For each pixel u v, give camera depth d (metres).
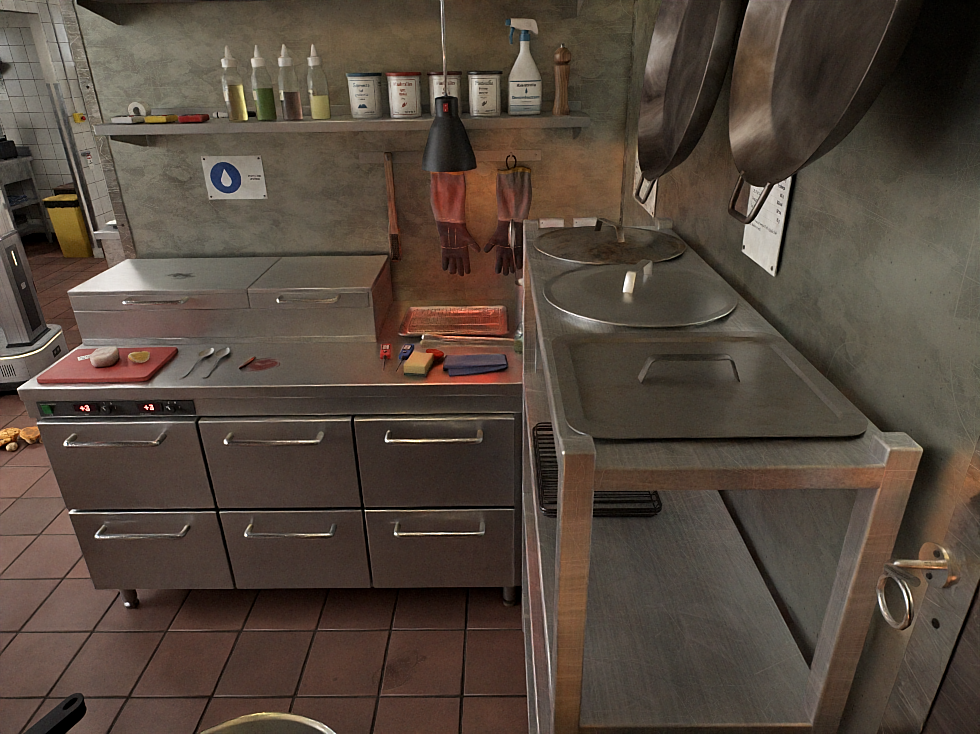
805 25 0.799
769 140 0.845
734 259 1.206
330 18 2.084
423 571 2.095
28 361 3.748
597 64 2.134
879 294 0.748
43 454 3.217
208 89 2.175
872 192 0.760
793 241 0.964
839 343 0.837
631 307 1.040
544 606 1.009
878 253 0.749
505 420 1.859
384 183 2.298
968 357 0.606
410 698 1.948
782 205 0.982
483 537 2.035
